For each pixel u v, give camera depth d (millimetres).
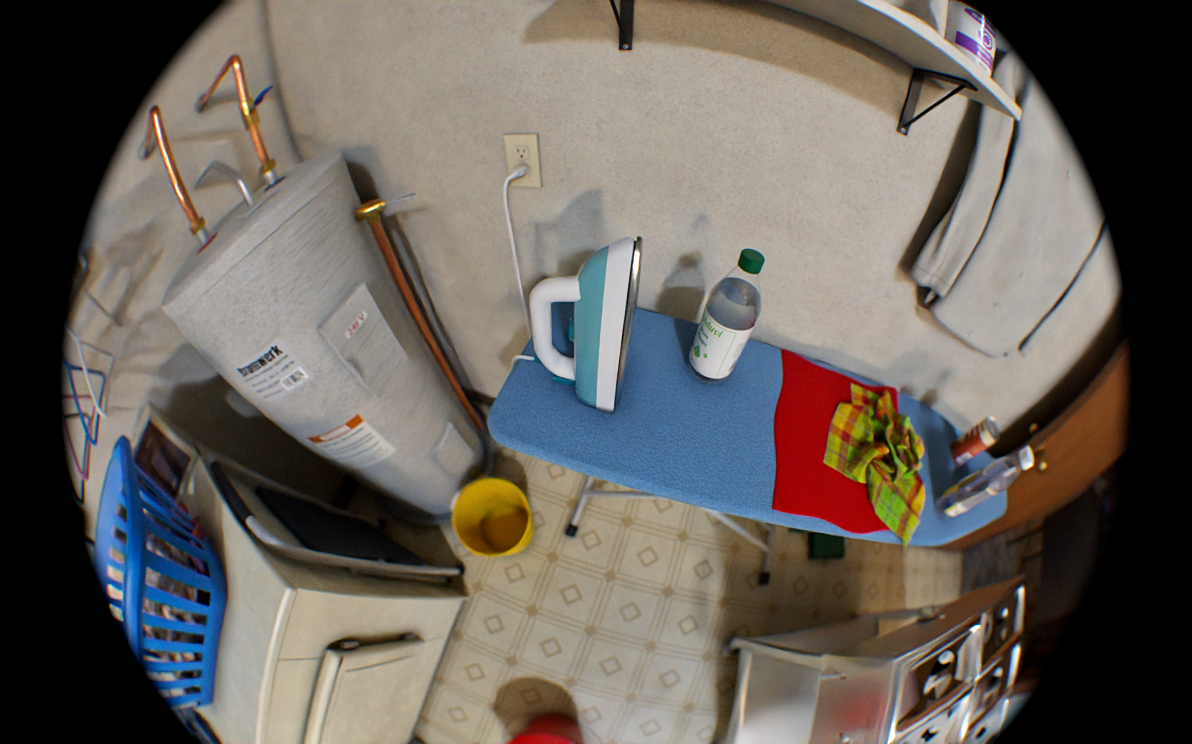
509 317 948
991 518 351
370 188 662
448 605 856
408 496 1002
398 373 719
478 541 1093
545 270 760
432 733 677
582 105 422
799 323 632
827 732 280
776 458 487
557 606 1050
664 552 1168
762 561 1123
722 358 503
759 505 446
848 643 742
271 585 272
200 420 479
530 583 1097
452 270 852
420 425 853
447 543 1164
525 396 551
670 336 628
